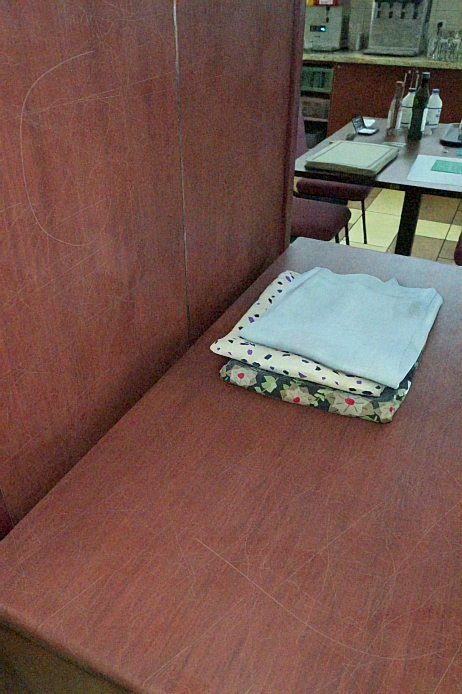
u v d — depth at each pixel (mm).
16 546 464
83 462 544
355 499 507
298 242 996
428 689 372
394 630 406
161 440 570
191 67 607
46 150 445
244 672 381
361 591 431
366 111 4592
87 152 490
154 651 392
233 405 617
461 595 429
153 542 468
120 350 621
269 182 902
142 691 379
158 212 620
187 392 636
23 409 498
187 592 430
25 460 519
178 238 676
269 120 839
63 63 438
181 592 430
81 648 395
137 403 619
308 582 437
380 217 3954
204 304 793
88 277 535
